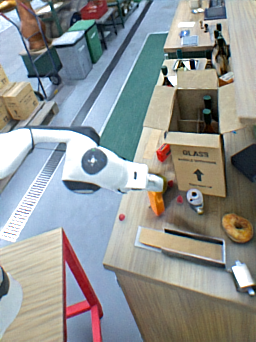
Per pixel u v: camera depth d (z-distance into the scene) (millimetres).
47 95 3515
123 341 1281
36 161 2486
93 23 3901
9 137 699
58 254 1034
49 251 1052
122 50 4219
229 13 998
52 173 2313
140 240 938
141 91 3095
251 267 812
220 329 873
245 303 744
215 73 1158
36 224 1923
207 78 1158
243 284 759
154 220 1003
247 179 1062
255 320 778
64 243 1106
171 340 1048
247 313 775
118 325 1336
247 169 1061
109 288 1482
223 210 978
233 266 801
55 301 901
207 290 787
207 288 791
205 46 1964
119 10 4953
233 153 1184
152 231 955
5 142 682
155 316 994
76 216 1907
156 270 861
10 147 679
